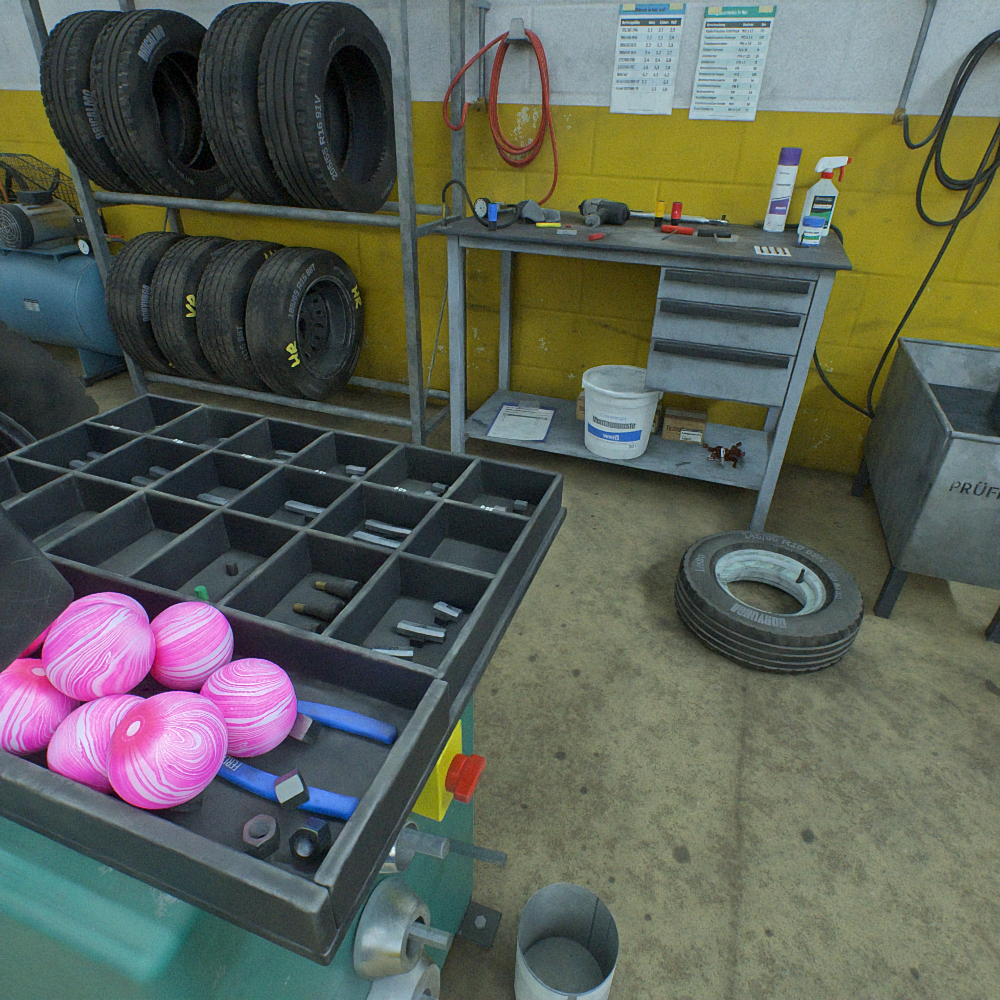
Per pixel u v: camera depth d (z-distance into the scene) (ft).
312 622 1.879
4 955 1.456
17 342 2.674
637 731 4.832
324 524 2.094
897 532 5.730
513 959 3.520
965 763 4.663
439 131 8.047
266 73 6.388
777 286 5.777
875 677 5.357
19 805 1.313
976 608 6.145
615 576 6.429
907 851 4.093
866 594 6.284
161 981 1.195
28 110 9.976
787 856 4.046
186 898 1.240
